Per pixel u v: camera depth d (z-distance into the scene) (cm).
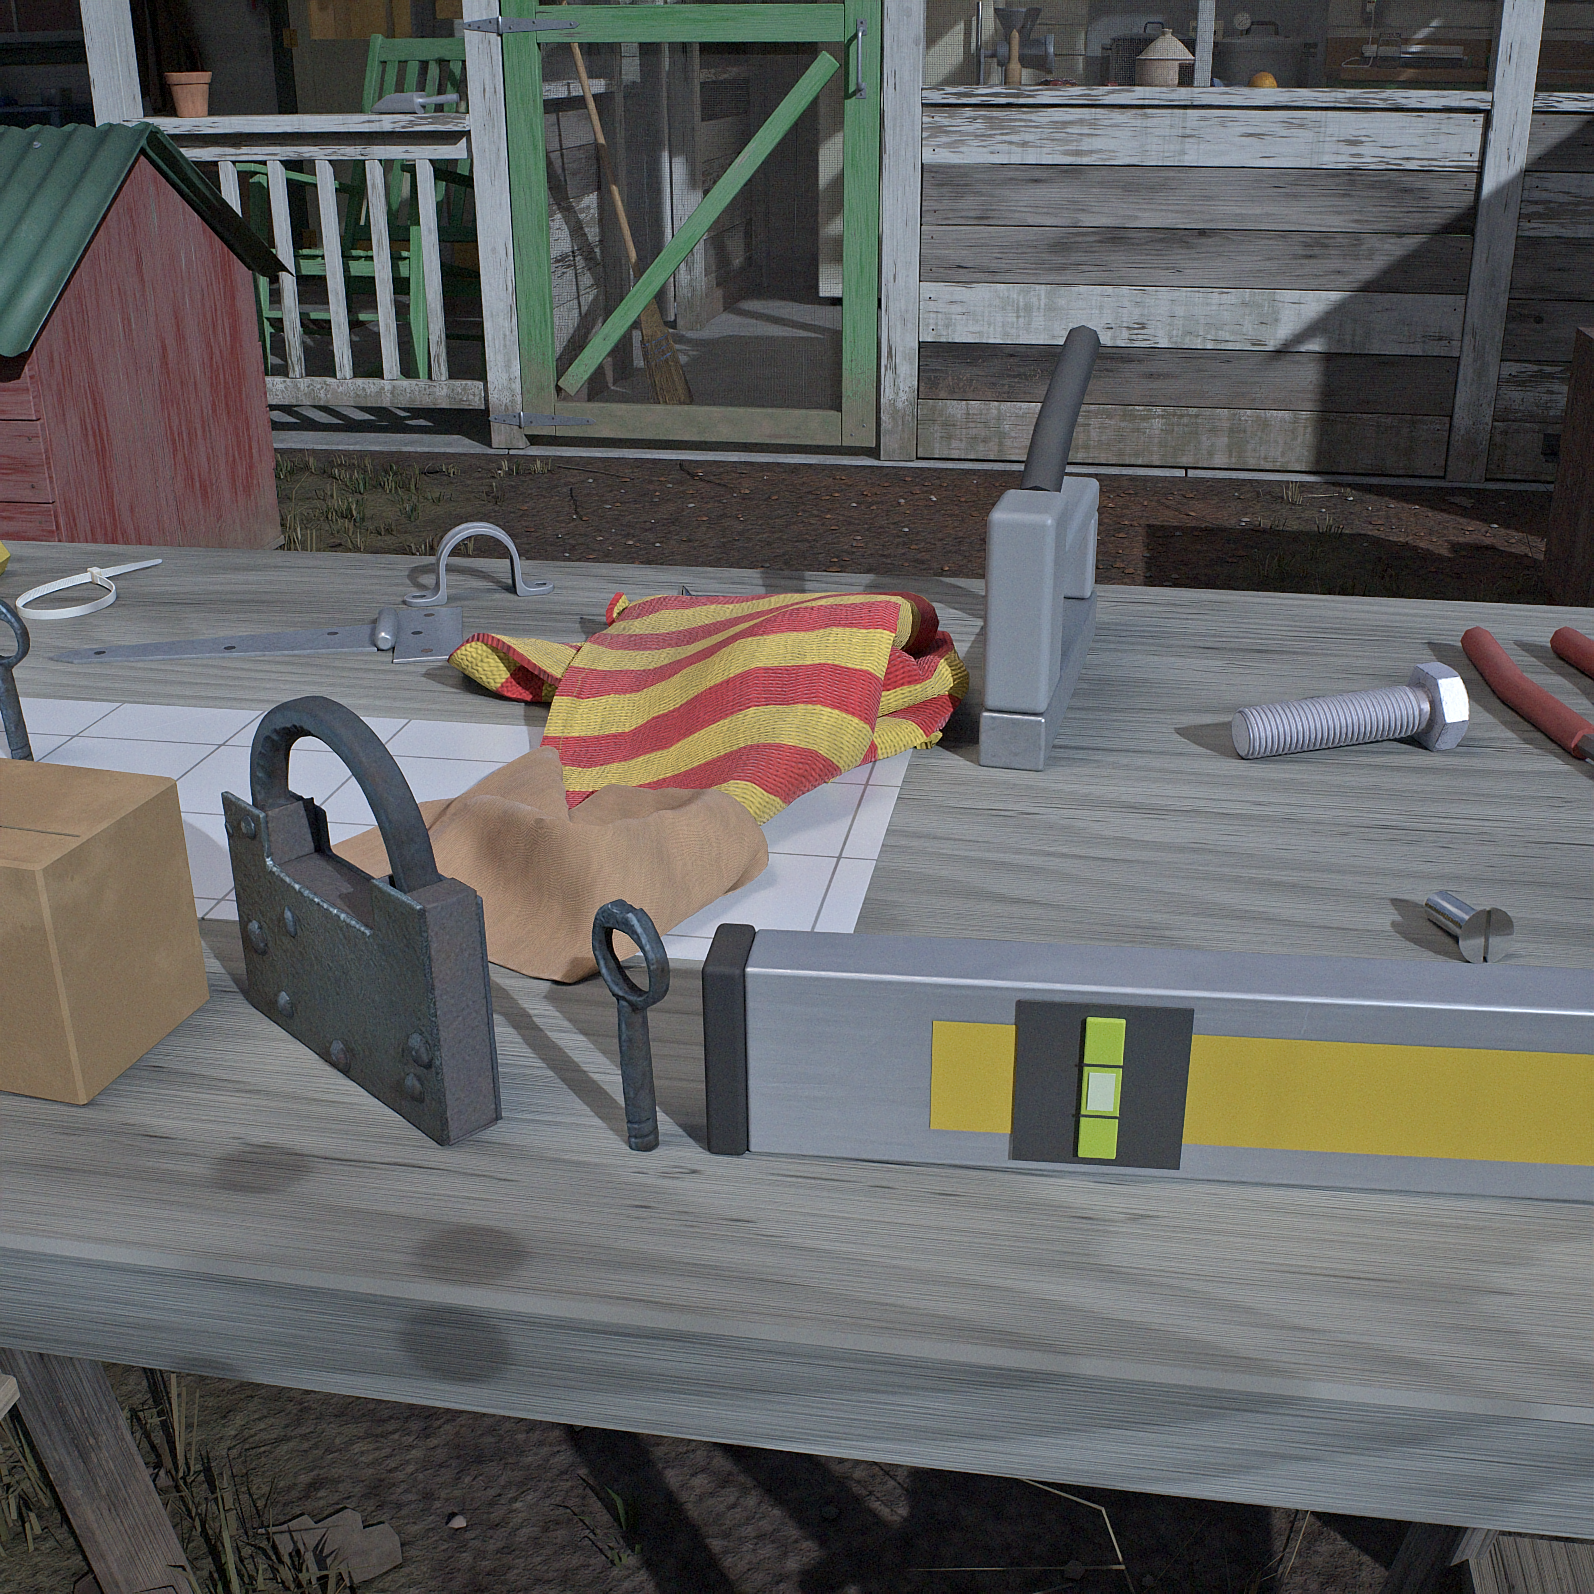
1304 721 67.4
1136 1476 38.3
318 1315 40.5
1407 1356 37.5
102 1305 41.6
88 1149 44.8
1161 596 88.0
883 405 451.3
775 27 421.0
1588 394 290.8
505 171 444.8
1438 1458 36.8
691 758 63.8
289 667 79.0
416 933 42.6
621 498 425.0
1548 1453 36.3
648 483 439.3
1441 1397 36.4
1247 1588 126.6
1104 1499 134.7
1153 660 79.1
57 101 775.9
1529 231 410.9
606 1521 133.0
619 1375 39.7
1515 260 413.8
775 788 60.9
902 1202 42.7
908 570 367.0
